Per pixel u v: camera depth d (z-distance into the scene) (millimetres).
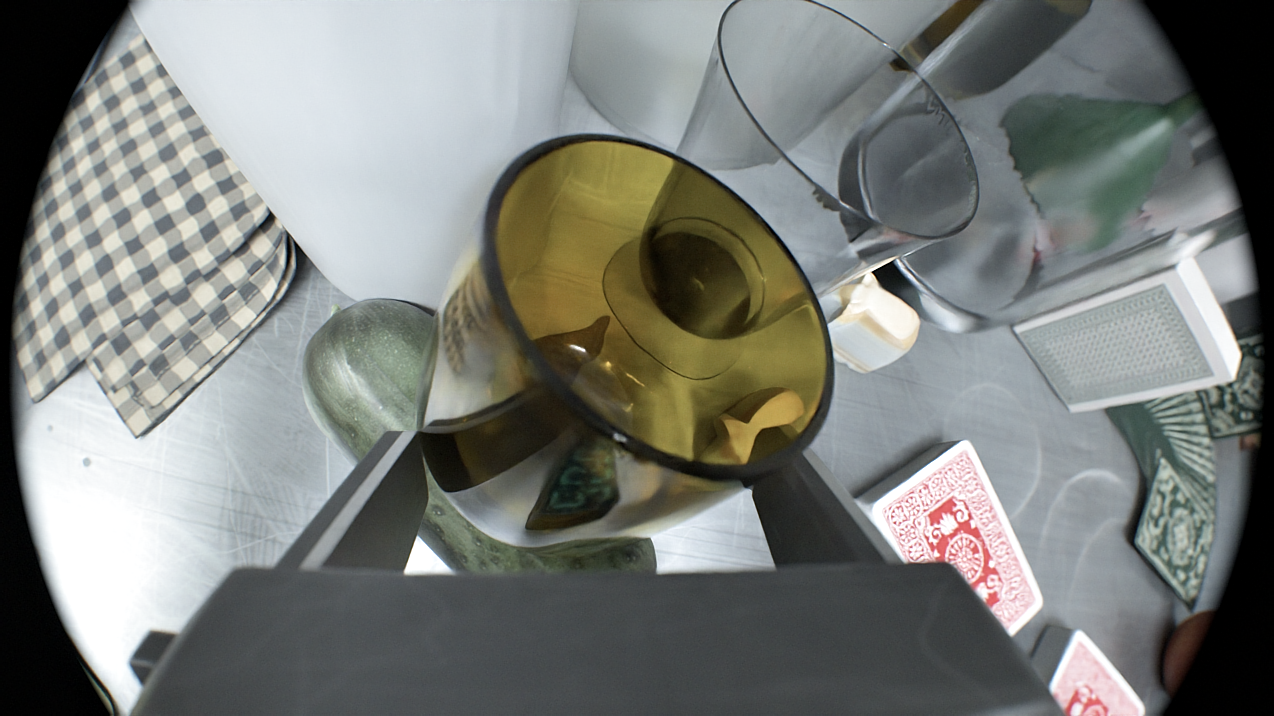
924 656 54
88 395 175
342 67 78
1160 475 277
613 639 55
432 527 158
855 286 214
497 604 59
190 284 188
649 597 61
